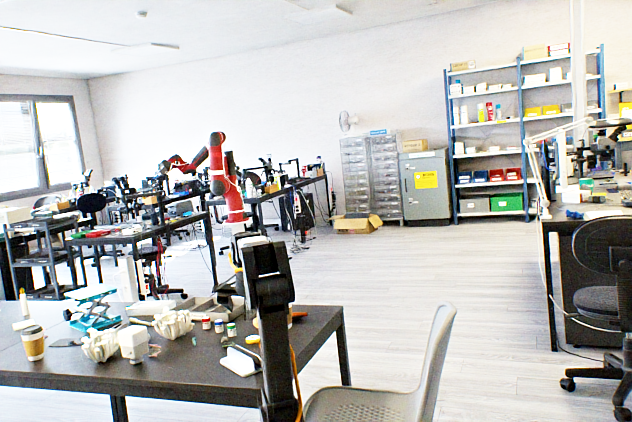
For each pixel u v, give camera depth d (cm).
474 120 719.4
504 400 275.5
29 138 823.2
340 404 188.6
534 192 706.1
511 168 694.3
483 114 679.2
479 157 724.1
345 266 561.1
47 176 856.4
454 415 266.6
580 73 489.6
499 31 692.8
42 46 637.0
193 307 227.0
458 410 270.6
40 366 184.8
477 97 713.8
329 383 312.1
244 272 106.0
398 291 461.4
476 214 691.5
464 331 364.1
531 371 301.9
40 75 855.5
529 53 643.6
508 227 655.4
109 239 438.9
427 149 727.5
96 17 526.8
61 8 483.2
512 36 688.3
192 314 210.9
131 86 915.0
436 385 145.3
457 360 323.5
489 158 719.7
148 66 878.3
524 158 660.8
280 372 109.4
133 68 882.6
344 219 720.6
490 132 710.0
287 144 824.6
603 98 622.0
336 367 331.3
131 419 299.2
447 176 698.0
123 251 788.5
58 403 330.1
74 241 453.5
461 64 675.6
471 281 466.9
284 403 110.9
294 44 796.0
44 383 180.2
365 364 331.0
